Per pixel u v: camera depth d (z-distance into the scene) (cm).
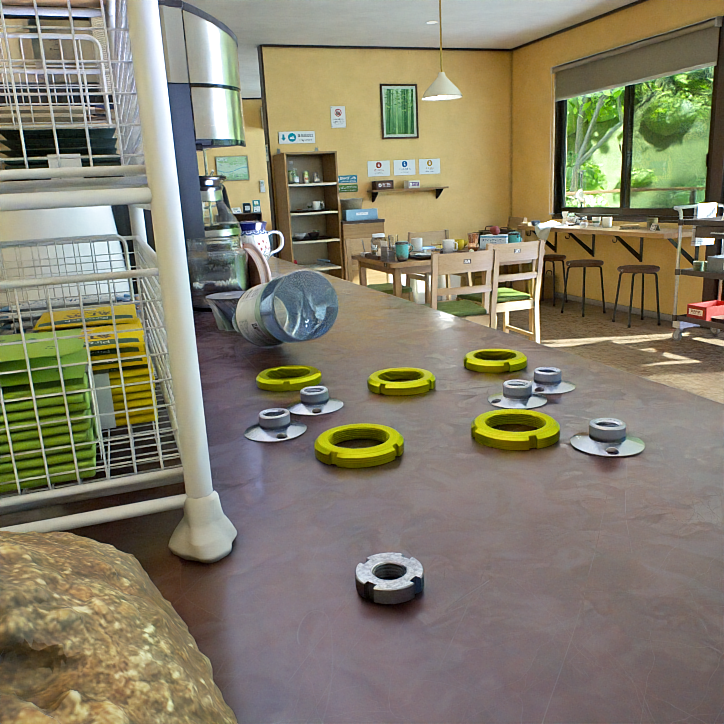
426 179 710.9
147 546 32.3
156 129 26.8
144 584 18.6
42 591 14.5
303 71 645.5
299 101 650.2
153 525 34.3
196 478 30.4
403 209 709.4
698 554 29.2
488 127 721.9
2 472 30.5
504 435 41.7
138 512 30.1
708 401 48.6
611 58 578.2
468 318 393.5
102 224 79.1
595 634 24.4
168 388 38.6
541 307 642.8
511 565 29.1
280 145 653.0
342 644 24.6
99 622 14.8
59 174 27.1
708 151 501.2
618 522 32.2
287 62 638.8
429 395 53.3
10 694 12.9
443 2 515.7
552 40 648.1
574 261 595.5
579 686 21.9
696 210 481.1
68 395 30.9
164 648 15.4
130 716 13.3
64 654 13.6
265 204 1005.6
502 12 555.3
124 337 39.8
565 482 36.8
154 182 27.3
